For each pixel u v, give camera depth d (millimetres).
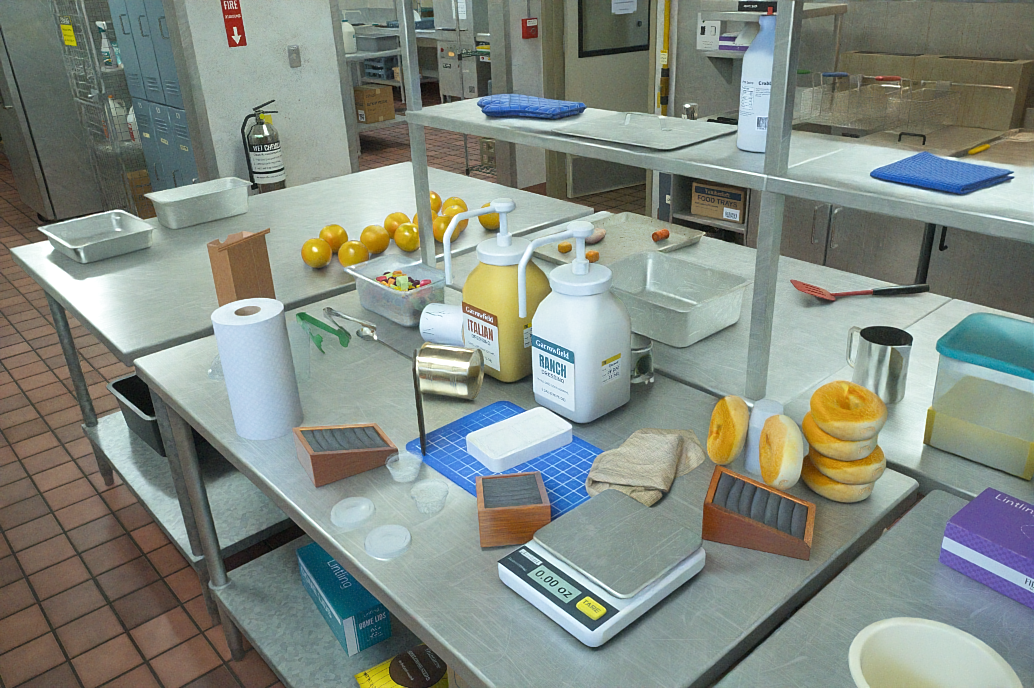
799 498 1242
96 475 3083
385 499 1337
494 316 1606
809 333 1831
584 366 1455
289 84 4612
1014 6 3547
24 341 4245
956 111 3636
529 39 5629
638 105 6217
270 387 1483
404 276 2016
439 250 2455
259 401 1485
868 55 3846
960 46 3753
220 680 2174
